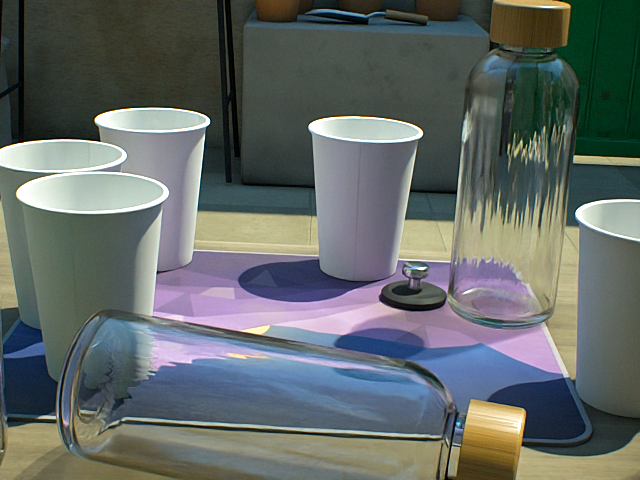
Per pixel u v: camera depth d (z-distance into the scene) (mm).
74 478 525
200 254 845
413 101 2693
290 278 801
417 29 2652
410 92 2685
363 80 2676
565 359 686
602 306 596
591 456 567
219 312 732
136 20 3044
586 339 615
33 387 612
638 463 562
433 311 750
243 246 875
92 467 536
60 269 583
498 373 657
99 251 578
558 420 600
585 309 611
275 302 754
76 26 3050
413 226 2490
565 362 682
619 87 3087
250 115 2706
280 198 2668
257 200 2643
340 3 2887
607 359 604
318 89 2684
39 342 672
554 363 674
